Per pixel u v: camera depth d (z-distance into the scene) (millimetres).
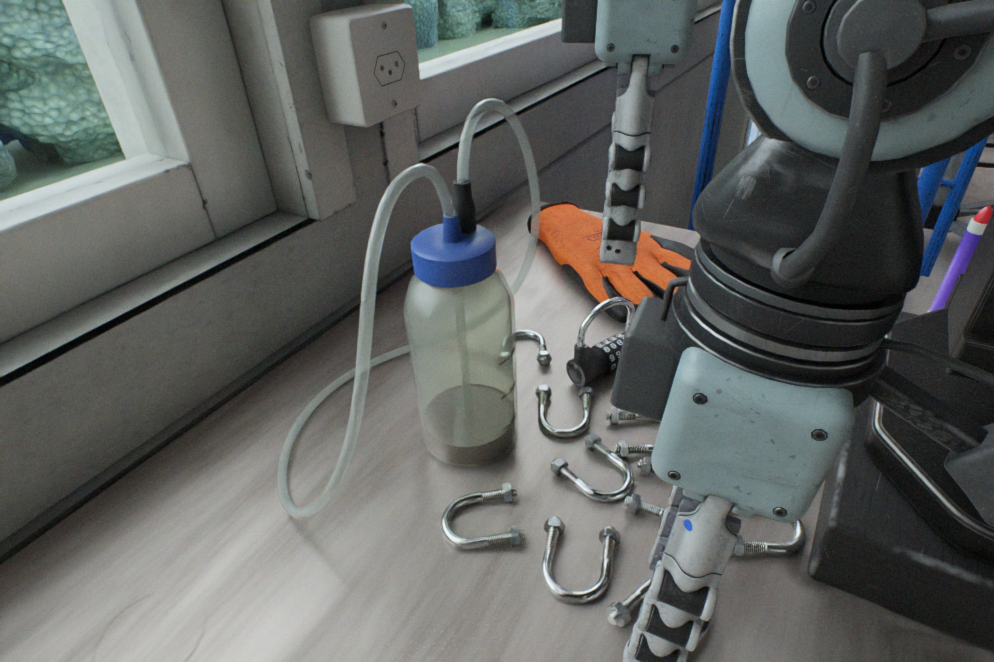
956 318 339
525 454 429
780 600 331
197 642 324
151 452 456
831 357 171
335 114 504
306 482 416
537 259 671
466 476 415
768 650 309
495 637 321
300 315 552
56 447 393
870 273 153
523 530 366
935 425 179
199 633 329
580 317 572
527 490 402
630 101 340
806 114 140
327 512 394
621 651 312
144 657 319
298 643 322
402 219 642
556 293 609
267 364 535
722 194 166
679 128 1493
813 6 127
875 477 337
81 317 417
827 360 172
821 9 127
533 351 530
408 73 523
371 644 320
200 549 374
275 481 417
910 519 313
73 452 403
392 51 499
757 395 173
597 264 598
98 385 406
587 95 965
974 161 1152
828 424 167
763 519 376
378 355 534
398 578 352
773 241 160
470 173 732
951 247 2510
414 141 618
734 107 2015
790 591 336
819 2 126
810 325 165
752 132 2965
